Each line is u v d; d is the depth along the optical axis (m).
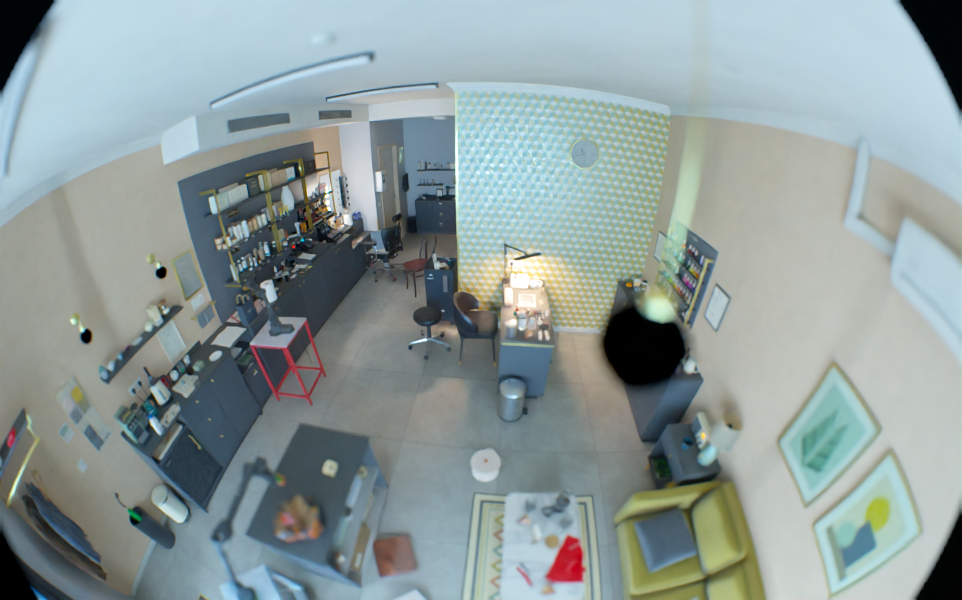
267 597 1.041
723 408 1.882
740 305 1.798
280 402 3.059
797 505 0.914
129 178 1.341
